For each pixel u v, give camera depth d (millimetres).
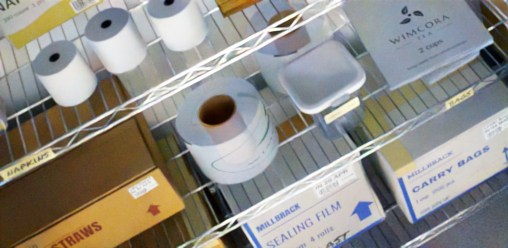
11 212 1708
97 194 1684
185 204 1932
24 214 1696
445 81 2085
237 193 1930
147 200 1737
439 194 2070
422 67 1850
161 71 2072
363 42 1943
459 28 1897
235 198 1922
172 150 2050
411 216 2073
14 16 1588
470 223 2241
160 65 2061
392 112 2063
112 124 1480
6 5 1568
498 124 2006
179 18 1468
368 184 2015
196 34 1505
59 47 1483
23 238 1655
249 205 1900
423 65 1853
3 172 1437
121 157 1733
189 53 2077
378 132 2033
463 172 2059
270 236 1964
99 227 1721
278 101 1931
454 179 2060
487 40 1854
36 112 1987
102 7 1902
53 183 1732
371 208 2075
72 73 1456
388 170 1989
